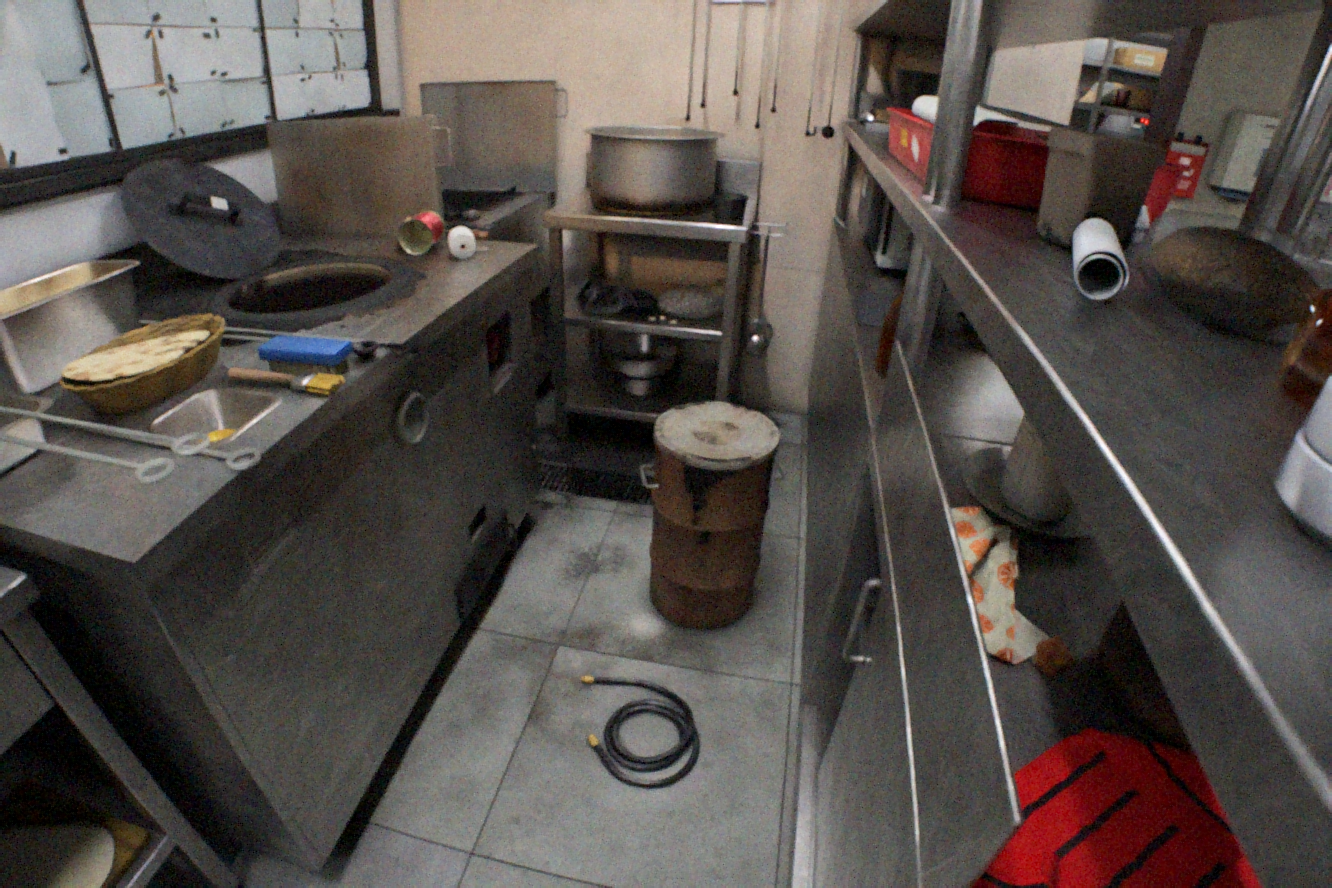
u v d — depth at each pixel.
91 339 1.014
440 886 1.147
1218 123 2.519
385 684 1.253
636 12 2.148
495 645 1.702
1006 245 0.617
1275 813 0.143
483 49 2.302
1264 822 0.146
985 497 0.867
